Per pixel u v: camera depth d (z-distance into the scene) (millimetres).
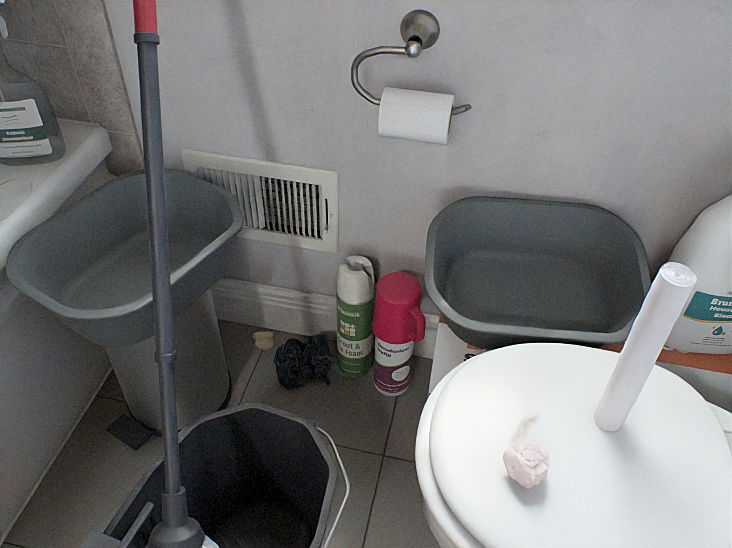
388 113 942
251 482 1121
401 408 1319
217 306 1450
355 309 1221
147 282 1075
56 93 1150
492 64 954
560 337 912
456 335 1030
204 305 1111
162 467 943
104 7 1023
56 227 1020
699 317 968
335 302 1369
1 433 1062
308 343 1376
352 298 1202
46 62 1109
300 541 1114
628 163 1014
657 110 947
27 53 1105
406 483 1201
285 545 1108
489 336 965
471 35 932
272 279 1372
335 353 1417
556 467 757
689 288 623
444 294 1077
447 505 744
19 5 1045
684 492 739
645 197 1048
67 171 1087
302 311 1399
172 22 1019
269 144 1137
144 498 920
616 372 736
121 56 1081
